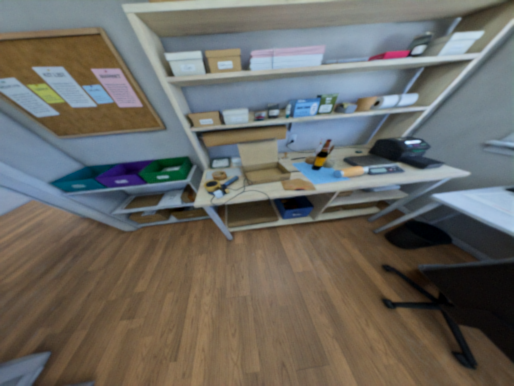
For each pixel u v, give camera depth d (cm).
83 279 111.1
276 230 138.4
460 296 52.7
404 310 82.0
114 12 55.7
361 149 117.3
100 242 141.7
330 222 142.0
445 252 108.5
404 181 73.7
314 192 72.1
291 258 113.3
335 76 82.9
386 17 60.4
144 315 88.9
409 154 87.8
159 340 78.8
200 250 125.6
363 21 62.2
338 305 86.1
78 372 71.2
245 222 119.3
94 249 134.9
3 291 107.8
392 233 115.8
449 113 103.7
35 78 67.7
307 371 66.4
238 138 90.2
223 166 103.5
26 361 69.5
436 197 79.2
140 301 95.5
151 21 49.3
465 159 100.6
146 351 75.6
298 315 83.5
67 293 103.2
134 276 110.2
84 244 141.0
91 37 59.4
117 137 97.9
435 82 79.3
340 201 102.9
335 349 71.4
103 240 143.6
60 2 52.5
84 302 97.5
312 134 115.0
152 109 84.3
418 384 61.4
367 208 131.2
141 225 149.5
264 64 59.4
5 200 200.3
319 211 110.1
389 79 87.6
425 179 74.6
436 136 112.7
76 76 68.9
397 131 102.3
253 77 66.7
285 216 120.8
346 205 127.0
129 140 100.8
